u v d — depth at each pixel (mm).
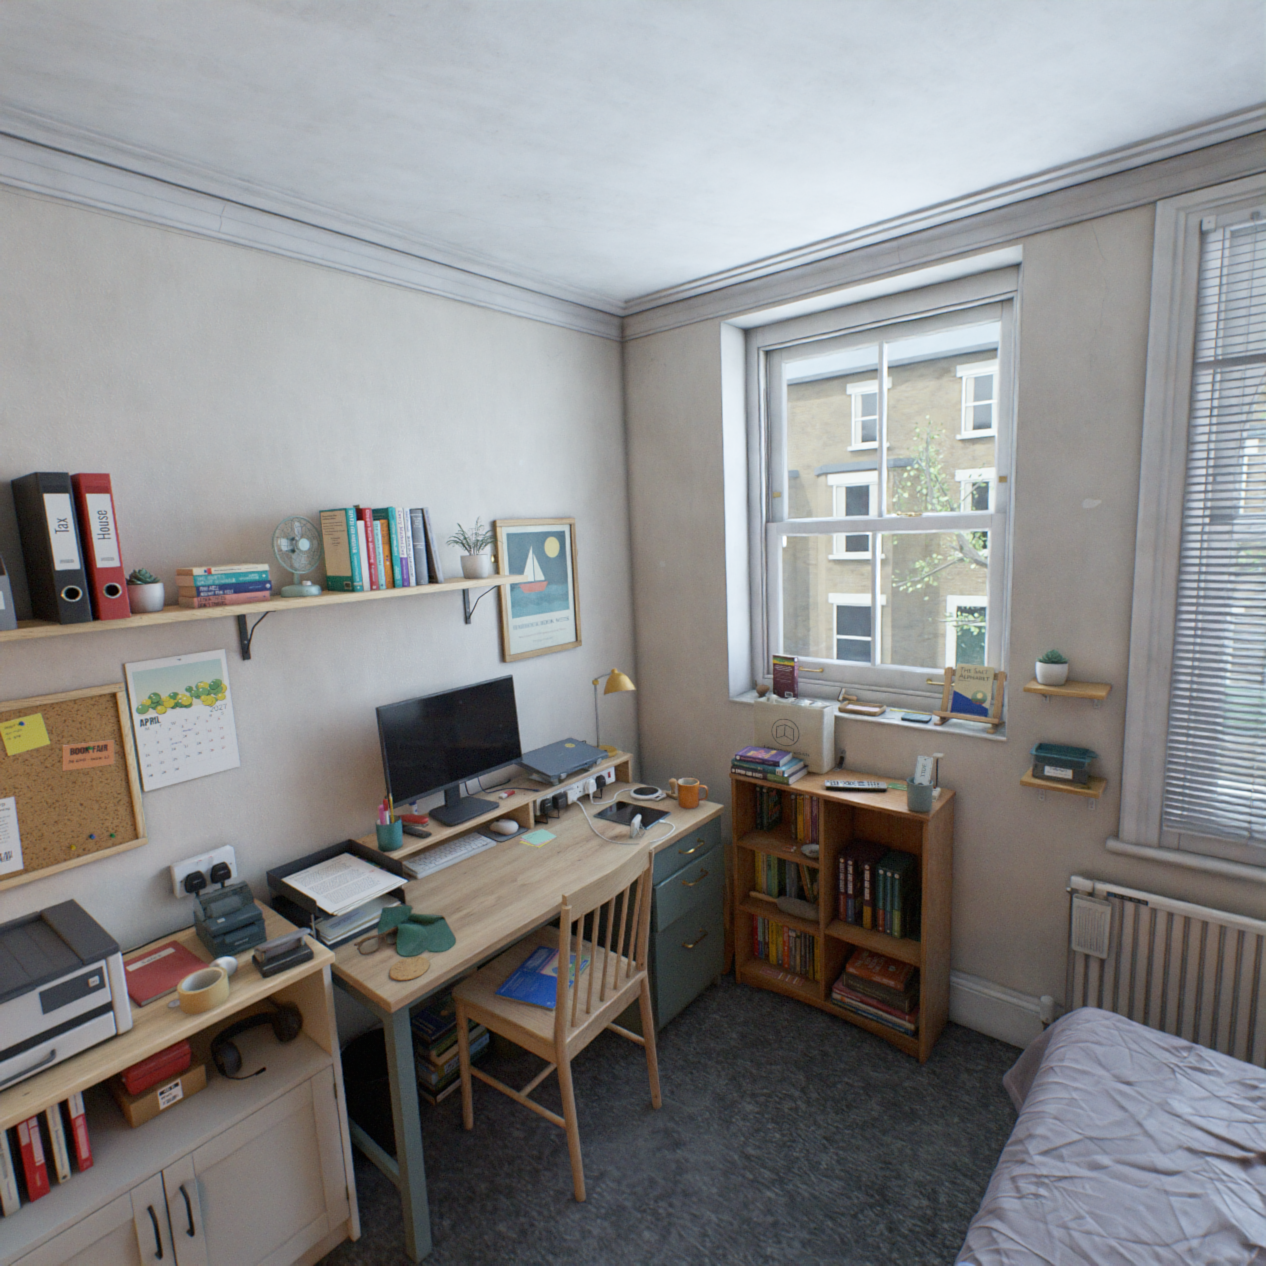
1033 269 2085
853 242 2285
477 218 2040
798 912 2623
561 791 2635
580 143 1666
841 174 1872
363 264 2157
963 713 2453
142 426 1762
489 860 2312
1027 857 2321
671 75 1429
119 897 1786
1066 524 2122
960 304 2396
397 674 2348
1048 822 2267
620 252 2339
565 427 2861
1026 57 1421
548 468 2804
